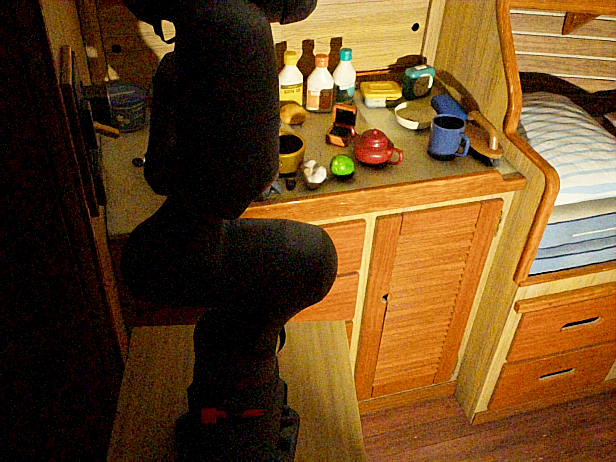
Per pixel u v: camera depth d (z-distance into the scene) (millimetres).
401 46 1751
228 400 817
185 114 606
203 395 830
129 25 1490
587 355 1825
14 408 1018
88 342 969
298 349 1065
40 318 917
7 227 807
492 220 1515
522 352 1708
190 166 631
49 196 792
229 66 575
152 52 1545
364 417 1916
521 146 1444
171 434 930
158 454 904
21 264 848
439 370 1869
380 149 1421
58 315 918
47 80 721
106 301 955
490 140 1466
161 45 1541
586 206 1554
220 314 786
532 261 1503
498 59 1488
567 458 1842
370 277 1519
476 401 1853
